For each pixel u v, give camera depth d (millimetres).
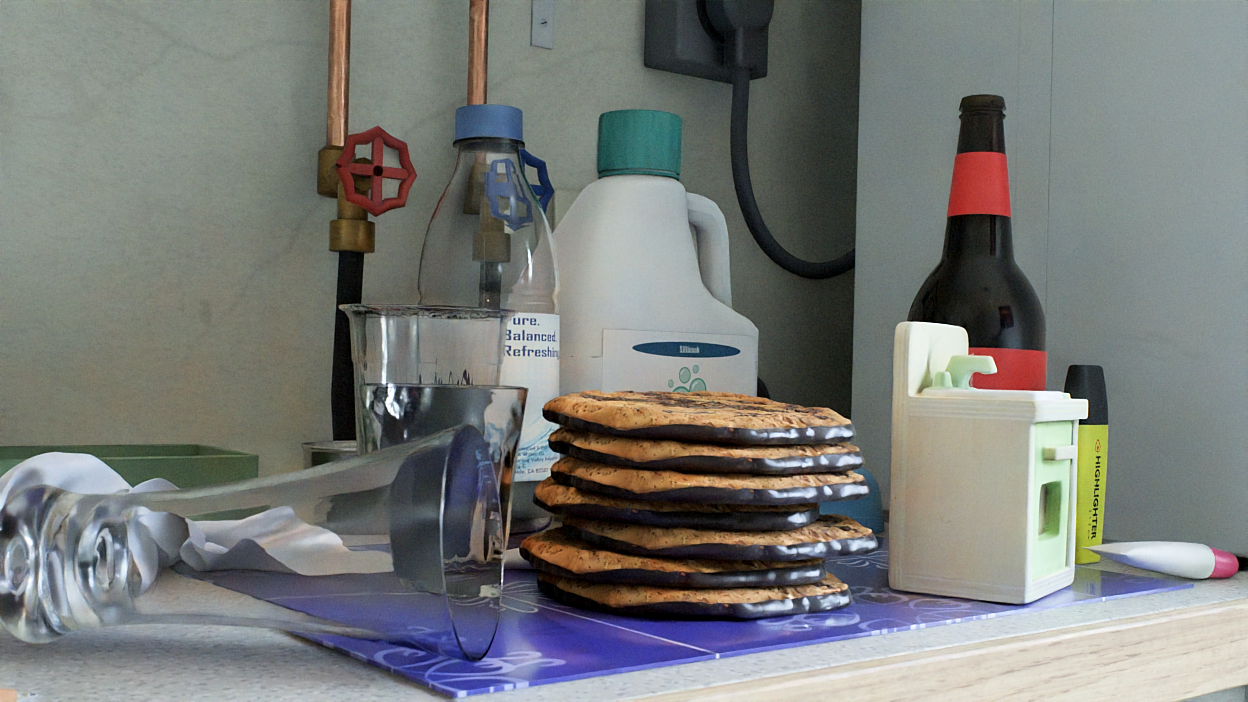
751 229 1223
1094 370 788
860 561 760
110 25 944
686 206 996
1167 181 973
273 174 1019
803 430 593
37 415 919
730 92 1297
